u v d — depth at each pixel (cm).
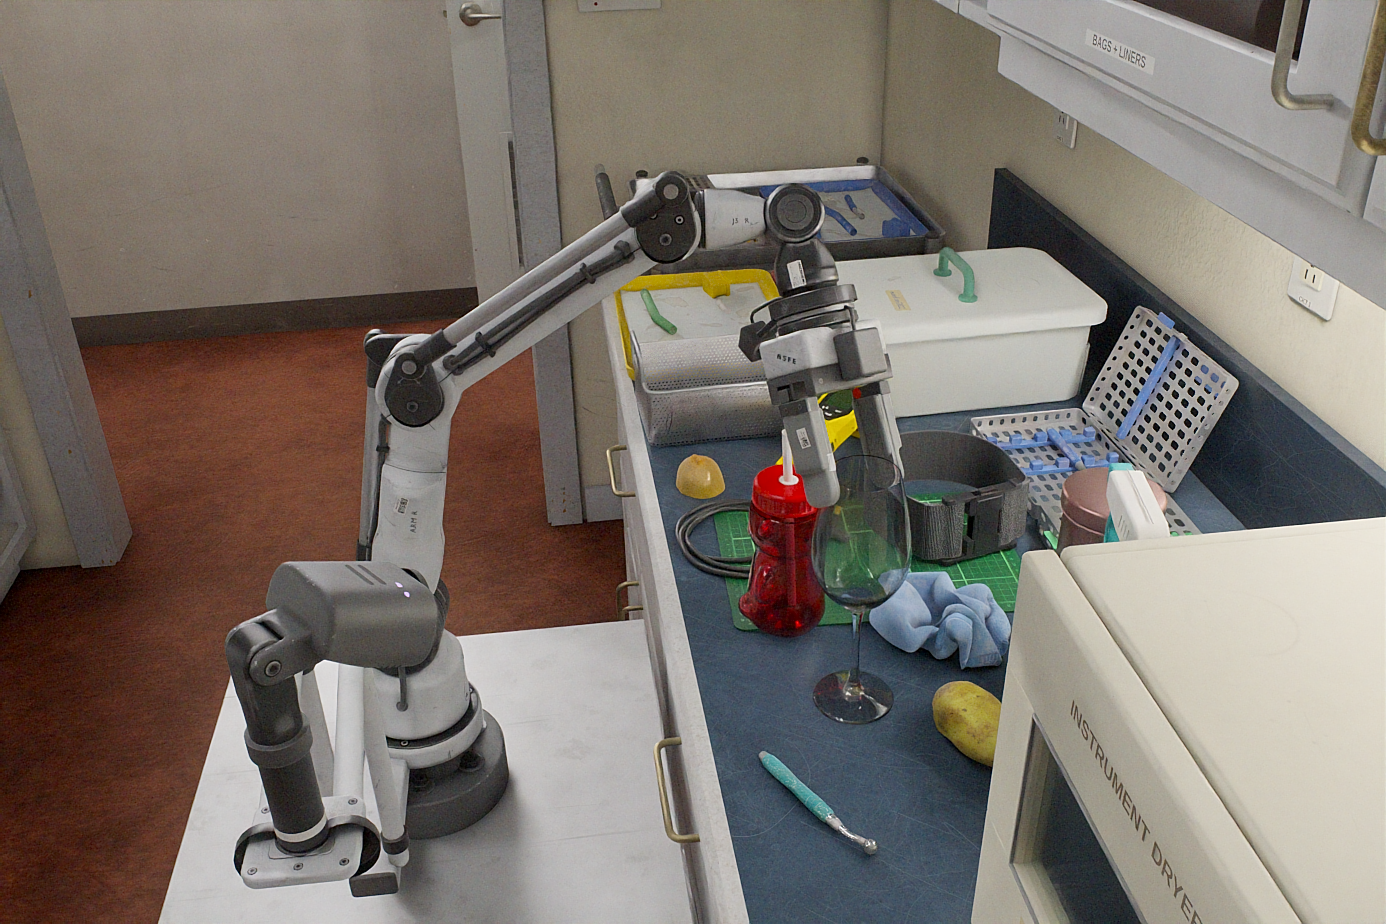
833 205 233.5
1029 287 153.4
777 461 142.8
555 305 96.8
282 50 356.1
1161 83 78.5
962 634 107.3
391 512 106.4
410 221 386.3
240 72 357.5
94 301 384.7
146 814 212.2
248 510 300.7
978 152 201.8
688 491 136.1
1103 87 91.1
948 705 99.0
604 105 246.6
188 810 213.0
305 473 316.0
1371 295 63.1
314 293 393.4
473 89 355.8
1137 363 149.1
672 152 253.1
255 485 311.2
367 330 396.5
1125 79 83.2
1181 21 76.0
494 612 262.0
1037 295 151.1
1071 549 68.0
